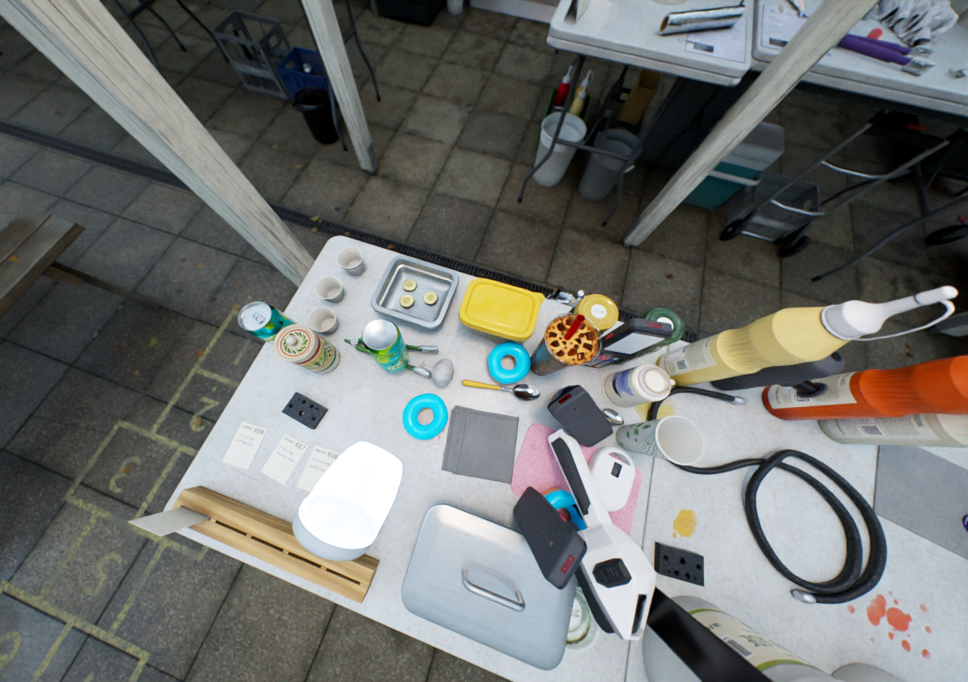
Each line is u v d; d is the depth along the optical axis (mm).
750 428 466
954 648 379
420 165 1642
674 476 441
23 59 1896
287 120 1745
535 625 325
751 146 1247
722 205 1576
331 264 554
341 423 460
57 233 925
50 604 980
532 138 1722
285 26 2048
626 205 1568
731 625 326
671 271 1437
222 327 1310
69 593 991
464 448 446
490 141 1709
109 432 1161
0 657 935
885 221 1555
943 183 1648
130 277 1387
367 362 493
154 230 1476
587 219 1534
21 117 1724
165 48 1951
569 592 337
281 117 1752
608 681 364
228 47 1964
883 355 1308
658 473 443
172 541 1043
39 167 1601
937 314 1378
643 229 1323
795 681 247
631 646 376
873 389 353
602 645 375
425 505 425
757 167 1306
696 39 800
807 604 392
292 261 758
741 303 1384
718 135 915
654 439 357
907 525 422
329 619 980
